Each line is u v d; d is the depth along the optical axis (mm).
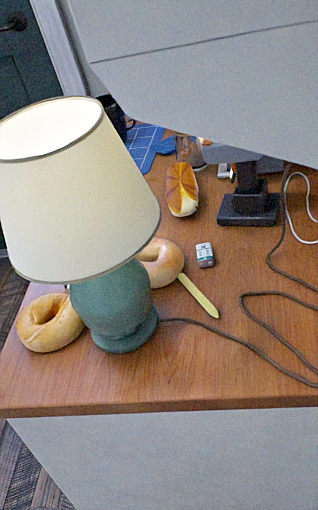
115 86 415
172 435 769
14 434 1632
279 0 361
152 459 824
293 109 414
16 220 591
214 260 891
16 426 796
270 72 396
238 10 368
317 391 662
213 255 901
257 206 916
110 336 763
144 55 397
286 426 722
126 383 738
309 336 728
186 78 405
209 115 424
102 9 377
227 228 948
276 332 746
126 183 606
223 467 818
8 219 601
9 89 1832
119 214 599
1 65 1775
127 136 1288
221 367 722
